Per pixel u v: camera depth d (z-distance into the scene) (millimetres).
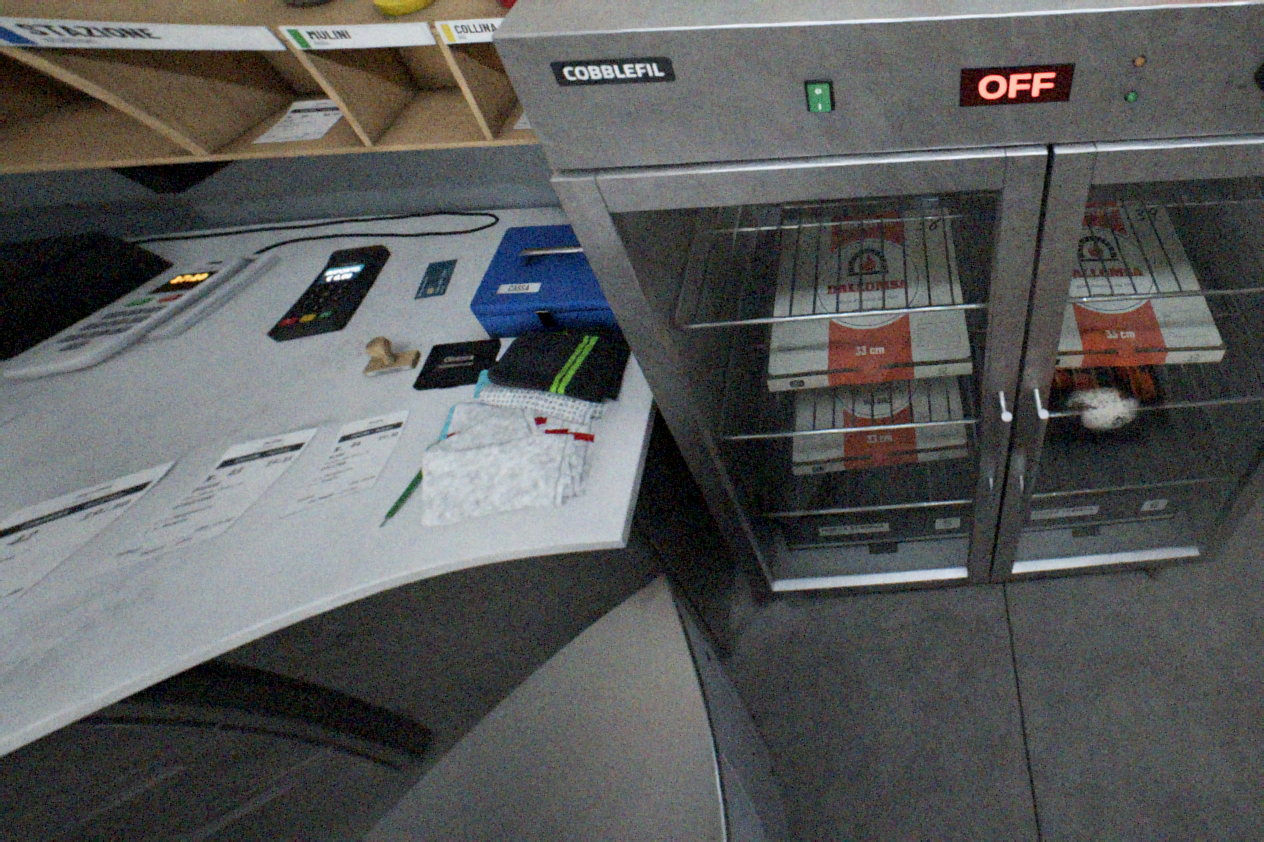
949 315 1172
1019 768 1445
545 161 1378
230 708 1093
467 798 688
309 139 1124
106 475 1091
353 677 1139
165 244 1391
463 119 1160
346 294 1239
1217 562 1711
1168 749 1472
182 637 944
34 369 1188
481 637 1162
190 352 1213
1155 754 1467
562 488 975
